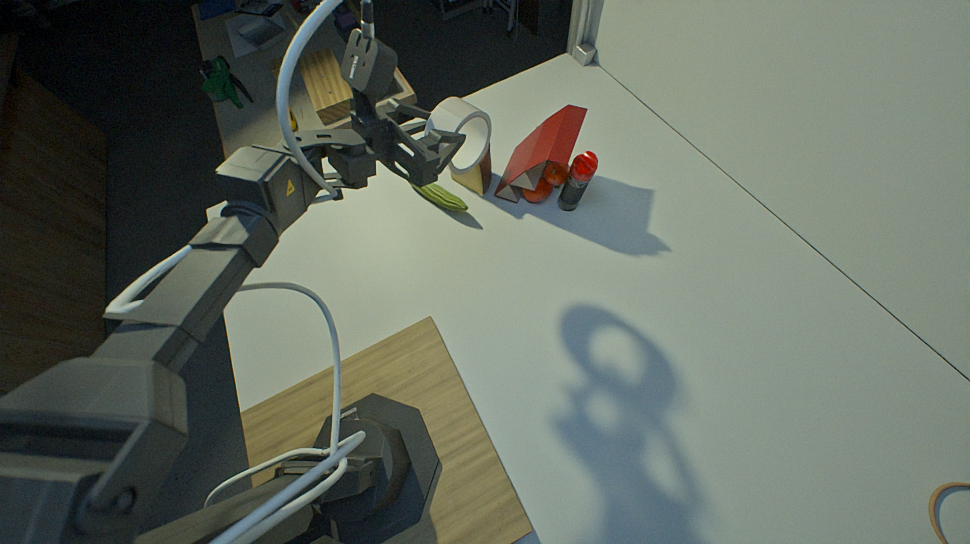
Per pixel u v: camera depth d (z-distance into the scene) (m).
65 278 1.649
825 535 0.468
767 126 0.623
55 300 1.558
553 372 0.597
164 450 0.173
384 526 0.501
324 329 0.676
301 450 0.423
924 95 0.440
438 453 0.544
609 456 0.534
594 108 0.864
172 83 2.654
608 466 0.528
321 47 1.227
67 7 3.203
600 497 0.512
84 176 2.046
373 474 0.448
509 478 0.535
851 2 0.460
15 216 1.569
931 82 0.430
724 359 0.578
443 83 2.323
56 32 3.144
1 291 1.381
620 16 0.799
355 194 0.820
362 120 0.367
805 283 0.619
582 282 0.664
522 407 0.577
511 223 0.740
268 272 0.748
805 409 0.535
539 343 0.621
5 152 1.667
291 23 1.293
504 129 0.864
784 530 0.475
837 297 0.603
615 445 0.540
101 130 2.485
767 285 0.625
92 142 2.239
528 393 0.586
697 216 0.701
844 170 0.550
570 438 0.550
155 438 0.169
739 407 0.545
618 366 0.590
